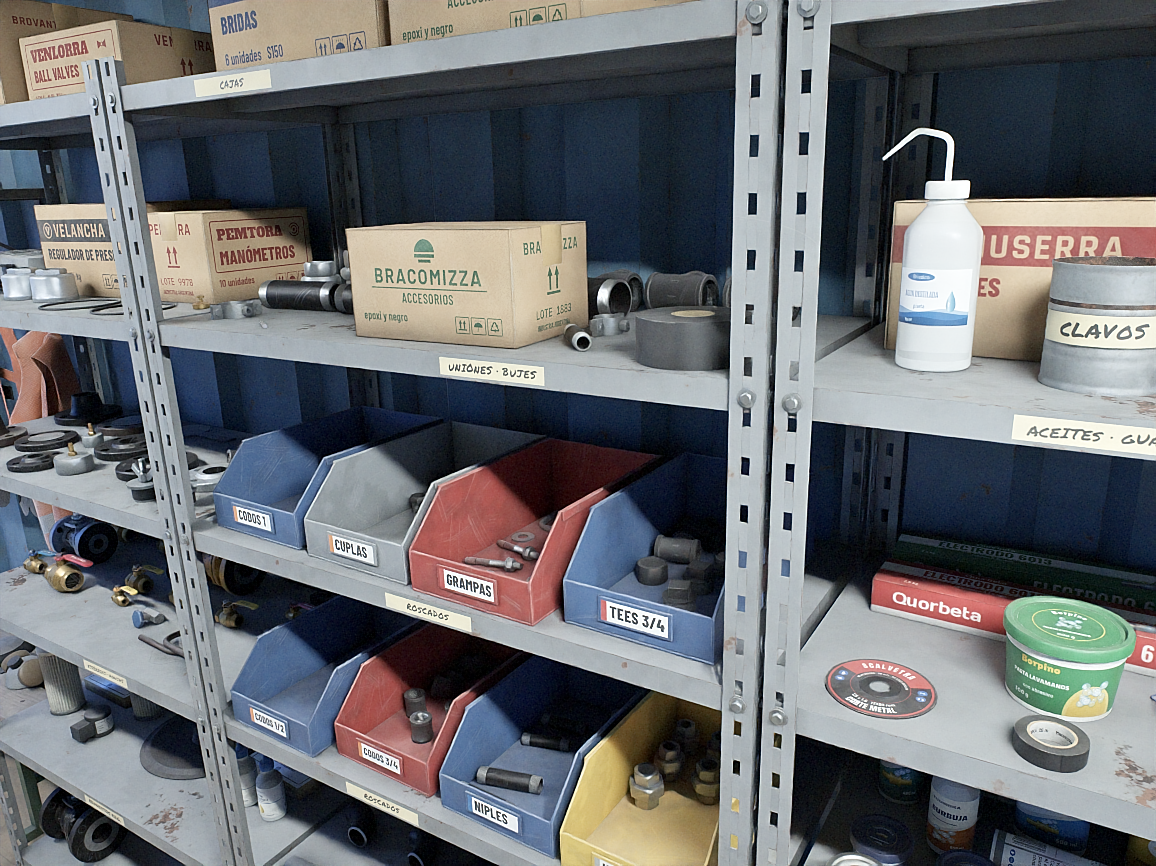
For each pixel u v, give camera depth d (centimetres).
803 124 74.0
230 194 187.6
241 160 177.8
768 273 79.0
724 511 130.3
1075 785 76.7
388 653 148.2
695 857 117.3
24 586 206.7
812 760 136.9
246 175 178.2
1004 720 86.2
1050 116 102.4
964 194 81.1
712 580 113.4
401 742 143.7
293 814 183.2
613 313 123.3
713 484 130.1
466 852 171.4
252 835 177.4
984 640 101.2
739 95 76.3
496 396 158.2
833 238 121.3
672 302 124.4
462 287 104.0
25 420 229.7
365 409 165.9
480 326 104.3
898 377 82.8
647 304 127.0
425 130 155.7
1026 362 87.8
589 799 120.2
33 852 226.2
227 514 140.7
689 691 96.3
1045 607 91.5
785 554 85.4
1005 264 87.2
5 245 215.8
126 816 183.7
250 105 137.4
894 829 113.9
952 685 92.4
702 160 130.1
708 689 94.9
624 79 128.6
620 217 135.7
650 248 135.8
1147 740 82.4
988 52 103.4
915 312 83.7
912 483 122.3
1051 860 109.5
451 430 153.6
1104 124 102.8
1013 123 104.6
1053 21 79.6
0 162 229.8
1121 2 76.6
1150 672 92.7
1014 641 87.9
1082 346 74.1
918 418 75.6
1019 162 105.3
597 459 137.1
